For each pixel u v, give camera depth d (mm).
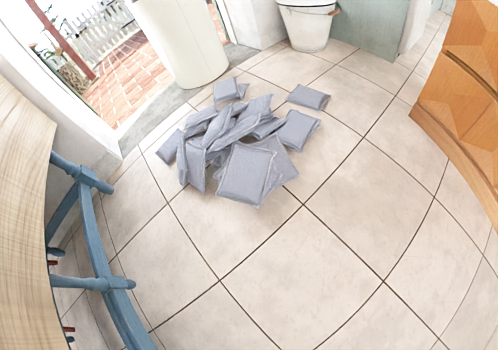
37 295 113
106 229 600
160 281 471
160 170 646
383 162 467
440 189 380
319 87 643
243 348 349
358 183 463
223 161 485
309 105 593
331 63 696
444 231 332
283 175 495
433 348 199
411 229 371
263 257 445
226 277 442
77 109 550
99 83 1480
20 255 121
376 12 486
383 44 590
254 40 823
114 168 715
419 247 344
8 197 141
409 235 366
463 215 321
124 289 350
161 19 476
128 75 1226
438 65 283
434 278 293
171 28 521
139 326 293
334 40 783
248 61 823
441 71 284
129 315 297
